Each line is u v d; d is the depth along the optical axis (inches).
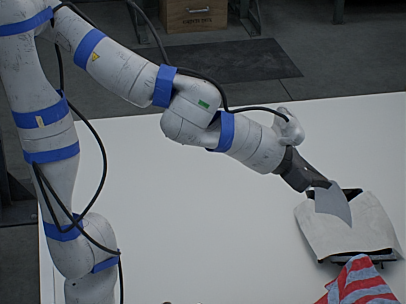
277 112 46.68
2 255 114.38
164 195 77.94
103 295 52.62
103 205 76.37
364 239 68.72
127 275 67.05
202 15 190.12
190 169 82.28
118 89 44.79
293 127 46.47
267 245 70.78
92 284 52.74
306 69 172.45
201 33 191.12
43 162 47.20
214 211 75.50
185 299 64.37
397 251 70.05
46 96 46.03
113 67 44.33
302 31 192.34
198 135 44.68
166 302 60.70
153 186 79.38
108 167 82.61
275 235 72.11
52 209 48.09
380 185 79.60
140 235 72.08
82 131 89.53
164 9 190.73
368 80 167.46
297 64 174.83
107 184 79.70
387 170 82.16
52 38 47.11
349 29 193.52
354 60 176.80
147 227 73.18
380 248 67.26
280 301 64.17
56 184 47.93
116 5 208.64
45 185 48.11
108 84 44.88
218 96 44.65
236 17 200.83
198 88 43.98
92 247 50.15
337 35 190.04
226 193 78.27
